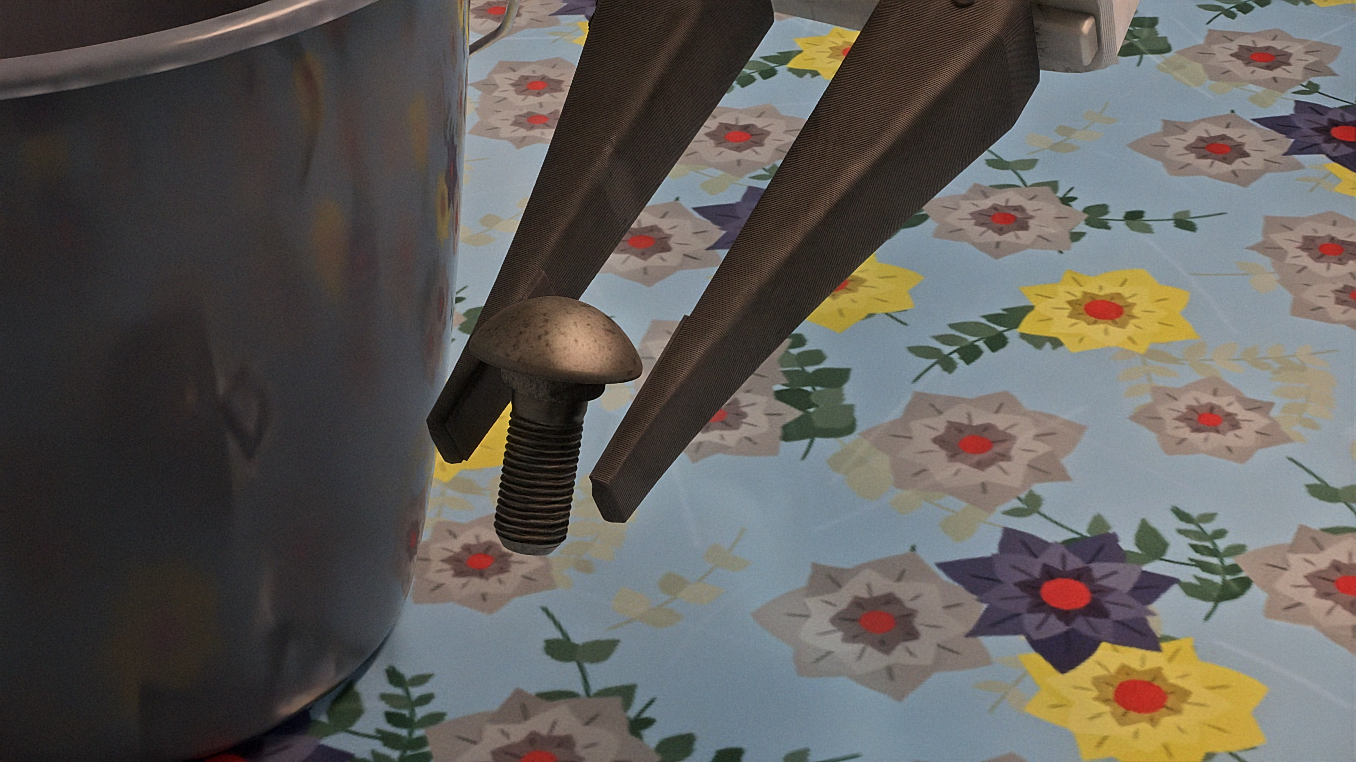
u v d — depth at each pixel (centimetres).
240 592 65.7
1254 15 123.3
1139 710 72.3
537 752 71.1
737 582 78.8
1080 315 94.8
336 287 61.7
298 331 61.3
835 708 72.7
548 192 41.6
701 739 71.5
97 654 65.0
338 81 58.1
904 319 94.8
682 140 44.1
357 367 64.2
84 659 65.0
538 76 118.0
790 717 72.4
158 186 55.8
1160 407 88.3
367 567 70.1
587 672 74.6
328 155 59.1
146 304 57.6
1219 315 94.5
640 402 38.4
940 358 91.9
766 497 83.3
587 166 41.7
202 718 68.6
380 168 61.3
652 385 38.5
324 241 60.5
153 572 63.4
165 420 60.2
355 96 59.0
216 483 62.4
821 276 40.5
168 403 59.9
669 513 82.6
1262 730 71.4
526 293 40.5
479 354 38.0
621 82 42.7
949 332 93.7
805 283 40.2
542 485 38.8
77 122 53.7
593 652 75.5
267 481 63.6
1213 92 114.4
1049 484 83.7
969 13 41.3
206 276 58.1
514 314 38.1
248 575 65.4
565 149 42.1
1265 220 102.0
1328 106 112.6
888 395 89.5
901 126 40.3
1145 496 82.9
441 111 64.1
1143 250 99.7
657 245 101.1
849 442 86.5
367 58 58.8
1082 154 108.4
